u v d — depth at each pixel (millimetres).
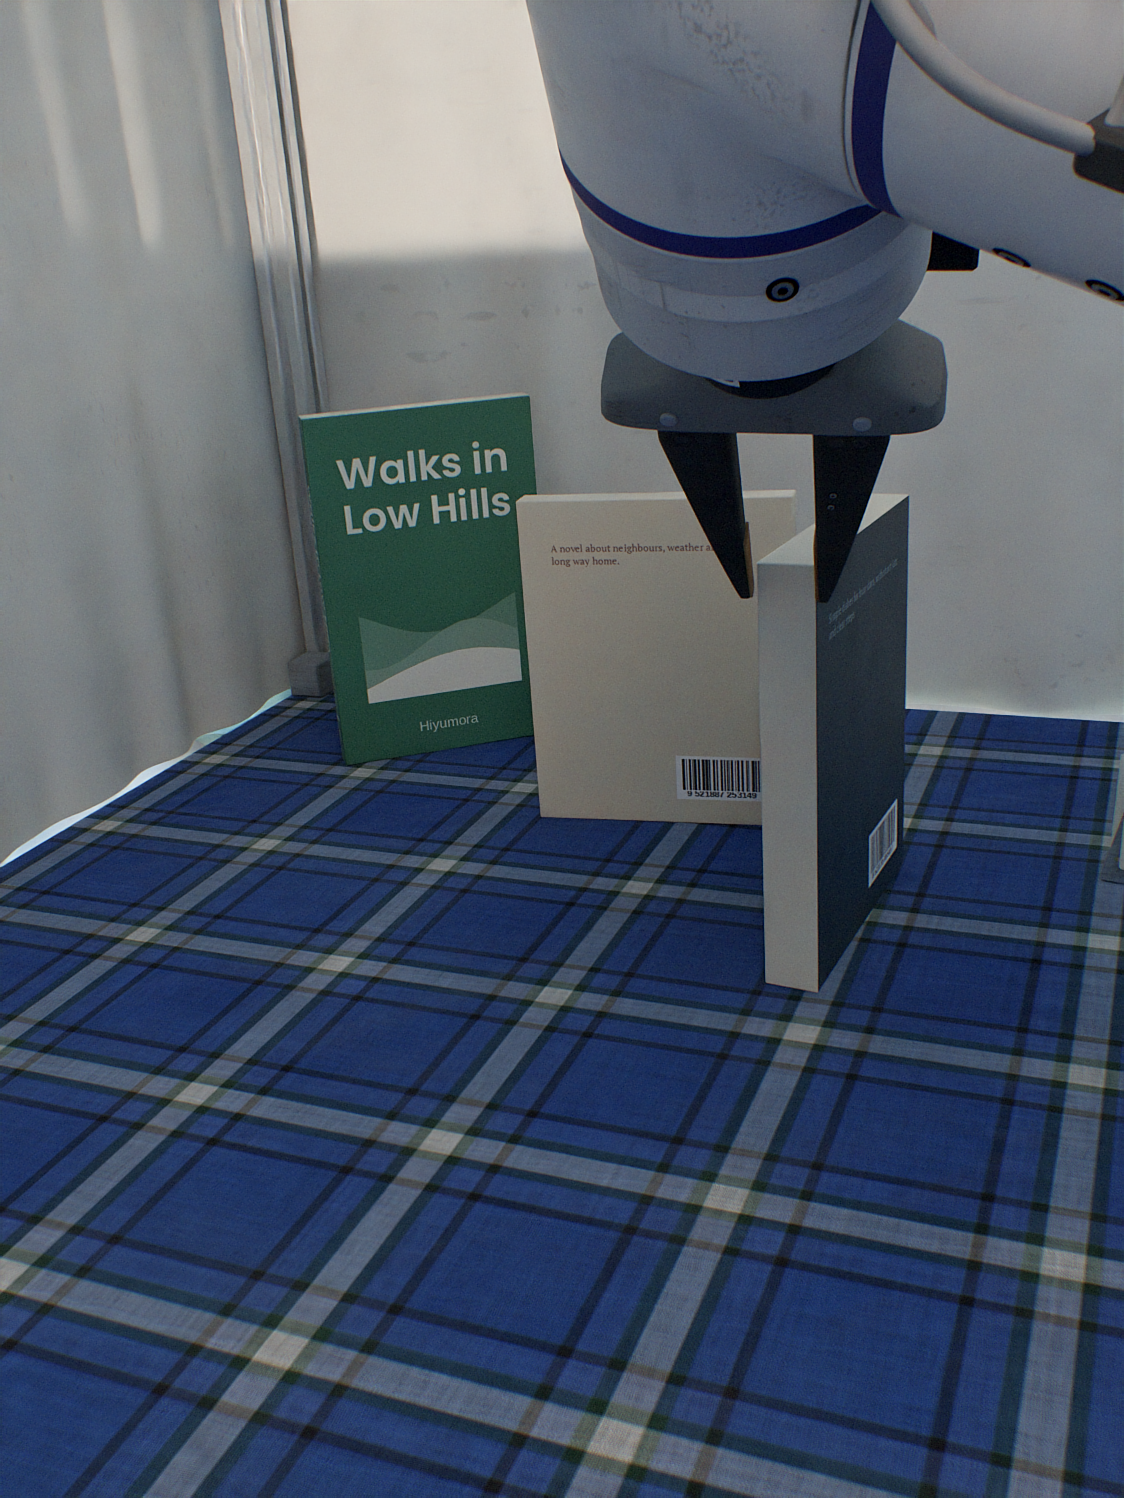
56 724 879
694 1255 489
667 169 330
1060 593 919
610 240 369
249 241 1019
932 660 972
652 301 378
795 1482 401
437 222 987
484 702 960
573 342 984
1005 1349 441
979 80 240
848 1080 578
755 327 375
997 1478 397
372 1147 558
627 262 370
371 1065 612
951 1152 531
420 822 852
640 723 810
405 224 995
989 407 902
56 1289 495
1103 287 279
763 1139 546
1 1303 490
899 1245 487
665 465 990
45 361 846
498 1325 465
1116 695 936
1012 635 941
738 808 814
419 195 984
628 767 821
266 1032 643
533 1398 435
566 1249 496
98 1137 576
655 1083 585
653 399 458
